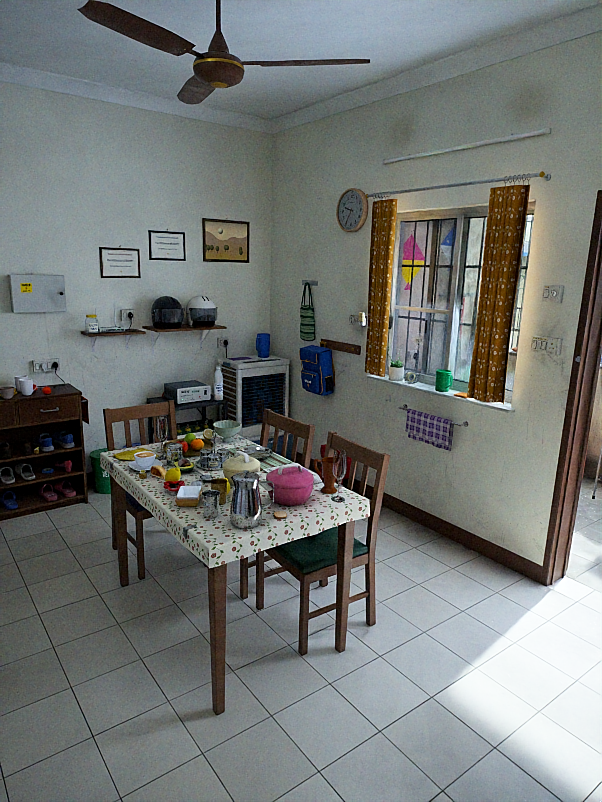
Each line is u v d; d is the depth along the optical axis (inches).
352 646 101.12
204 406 169.51
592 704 88.91
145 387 175.08
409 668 95.90
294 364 189.01
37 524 144.83
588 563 132.31
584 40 102.11
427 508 147.79
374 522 101.19
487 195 122.05
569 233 108.63
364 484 103.86
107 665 94.77
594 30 100.05
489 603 115.32
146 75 139.38
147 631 103.80
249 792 72.55
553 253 111.69
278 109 166.46
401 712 86.31
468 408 133.12
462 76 123.44
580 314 108.68
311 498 92.34
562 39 104.67
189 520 83.27
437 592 118.79
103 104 150.84
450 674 94.72
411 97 135.47
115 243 160.38
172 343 177.44
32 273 149.07
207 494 85.35
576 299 109.10
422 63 126.56
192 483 93.40
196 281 177.93
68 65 133.69
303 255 177.63
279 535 82.13
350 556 95.15
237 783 73.77
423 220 141.98
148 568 125.27
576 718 86.02
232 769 75.81
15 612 108.40
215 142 172.04
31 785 72.75
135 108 155.96
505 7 98.84
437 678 93.71
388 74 134.25
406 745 80.35
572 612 112.97
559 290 110.20
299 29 110.16
